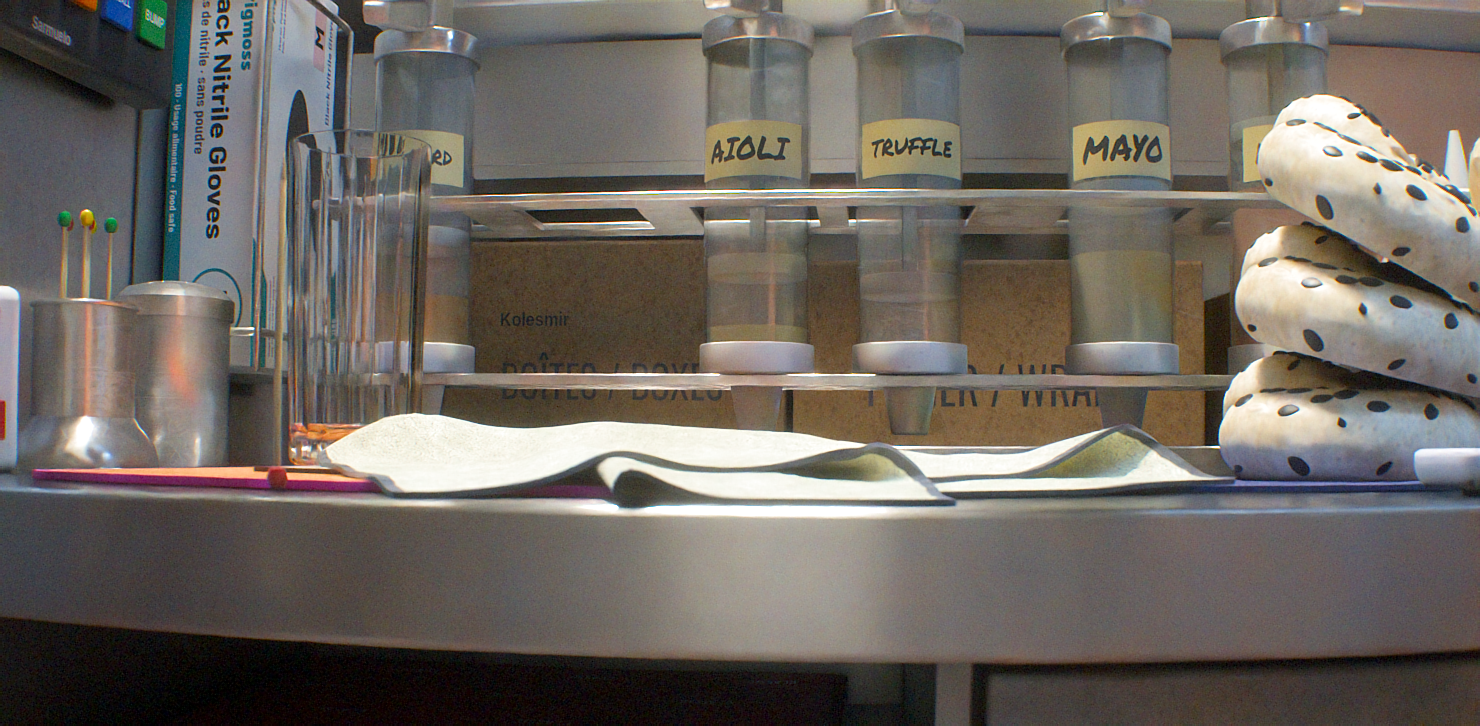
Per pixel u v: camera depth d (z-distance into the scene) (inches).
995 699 16.26
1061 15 39.20
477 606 15.84
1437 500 15.68
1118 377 29.73
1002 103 40.86
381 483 17.26
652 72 41.96
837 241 49.82
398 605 15.94
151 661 23.50
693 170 41.72
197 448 28.65
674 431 23.17
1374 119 22.45
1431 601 14.74
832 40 41.44
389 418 24.04
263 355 33.07
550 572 15.77
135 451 24.71
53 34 25.67
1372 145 22.06
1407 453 20.10
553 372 39.70
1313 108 23.05
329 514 16.06
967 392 38.18
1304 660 16.37
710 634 15.56
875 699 29.67
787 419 39.42
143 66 29.55
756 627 15.51
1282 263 21.85
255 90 32.61
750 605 15.53
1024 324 38.03
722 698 25.95
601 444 22.61
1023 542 15.25
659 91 41.92
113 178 30.73
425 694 25.60
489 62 42.49
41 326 24.28
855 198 29.13
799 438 22.99
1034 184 42.44
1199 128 40.24
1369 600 14.82
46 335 24.21
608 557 15.71
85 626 21.25
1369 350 20.27
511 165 42.30
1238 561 15.00
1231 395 24.28
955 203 29.53
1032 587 15.22
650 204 30.05
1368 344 20.26
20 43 24.98
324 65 36.70
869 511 15.47
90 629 21.41
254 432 38.96
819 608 15.45
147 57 29.72
